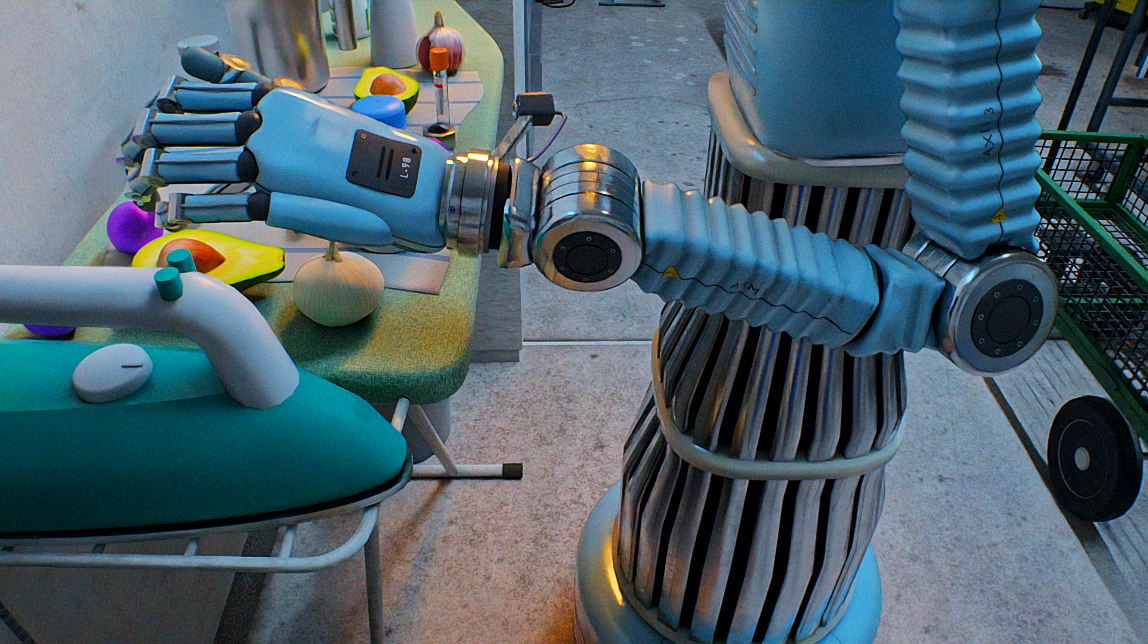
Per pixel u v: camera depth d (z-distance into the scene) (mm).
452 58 873
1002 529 1482
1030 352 525
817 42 577
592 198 448
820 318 511
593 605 1099
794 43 583
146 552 942
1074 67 3735
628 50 3582
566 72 3336
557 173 470
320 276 506
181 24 1035
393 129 458
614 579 1115
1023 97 458
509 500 1530
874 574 1134
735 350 787
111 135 867
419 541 1447
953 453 1644
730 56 723
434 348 514
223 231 622
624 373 1829
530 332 1939
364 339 519
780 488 856
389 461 429
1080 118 3190
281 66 804
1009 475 1594
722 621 1007
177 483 390
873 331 510
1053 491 1559
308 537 1443
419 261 591
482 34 1018
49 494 382
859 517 905
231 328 369
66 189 781
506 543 1450
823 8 560
